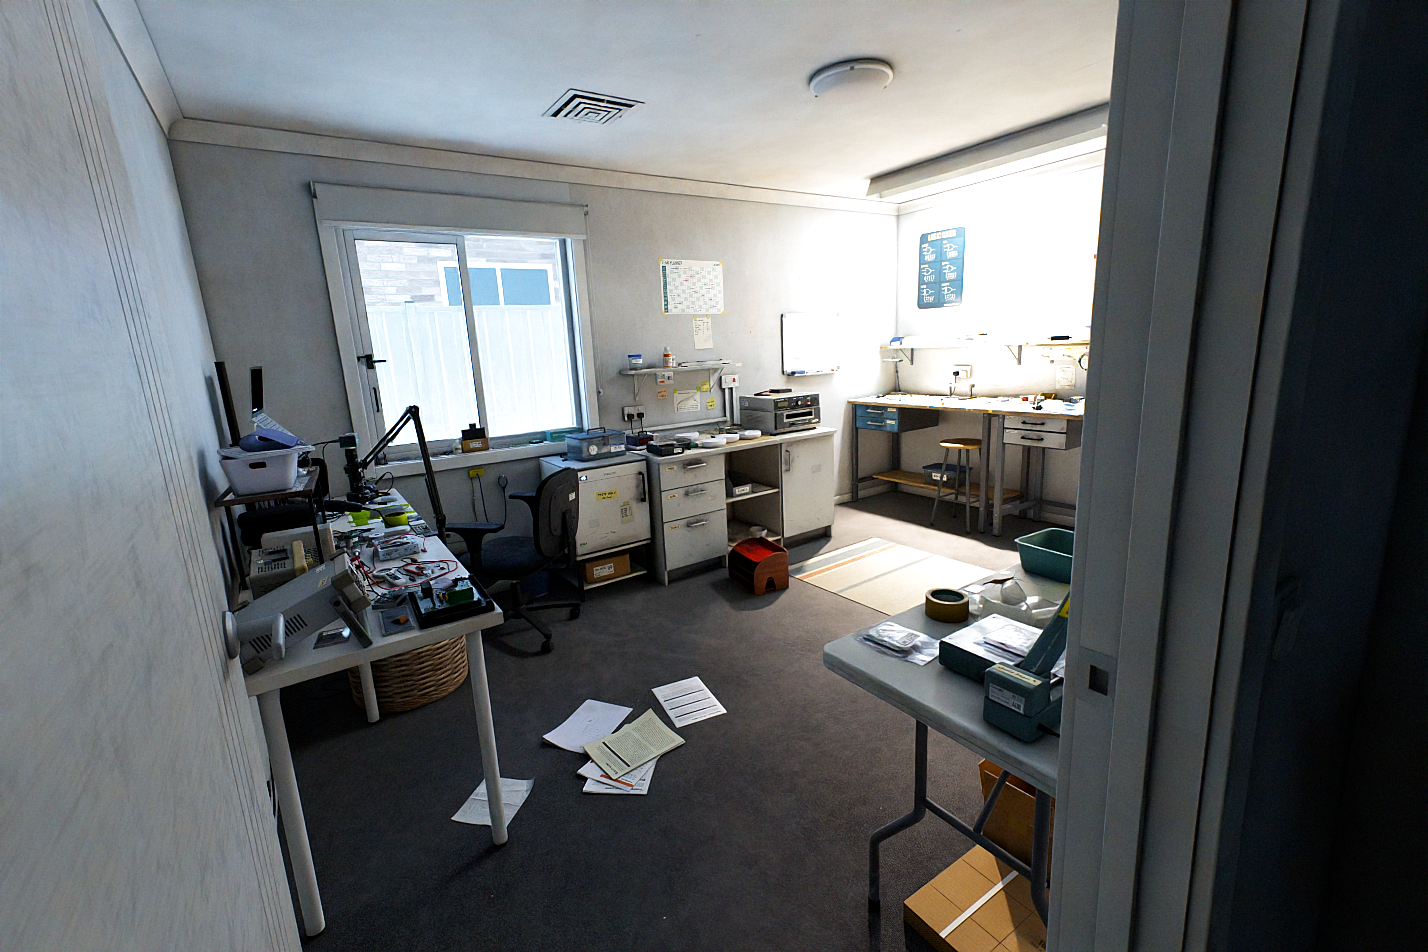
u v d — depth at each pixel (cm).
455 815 194.4
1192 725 58.3
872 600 332.8
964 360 487.5
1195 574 56.2
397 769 217.7
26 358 37.0
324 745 233.7
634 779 205.1
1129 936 65.5
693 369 401.9
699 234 415.1
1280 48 46.7
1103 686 65.9
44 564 34.1
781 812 188.5
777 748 217.7
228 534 216.1
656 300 404.3
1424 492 87.8
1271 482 52.1
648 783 203.3
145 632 49.6
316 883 155.9
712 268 424.5
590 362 383.1
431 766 218.2
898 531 446.4
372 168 307.2
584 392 386.0
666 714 240.9
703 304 424.7
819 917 154.4
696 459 365.5
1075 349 398.4
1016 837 166.9
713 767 209.8
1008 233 443.7
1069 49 240.2
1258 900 78.3
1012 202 438.1
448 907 162.8
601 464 342.4
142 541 53.6
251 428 295.2
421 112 267.5
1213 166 50.2
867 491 545.3
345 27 197.1
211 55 211.6
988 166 365.2
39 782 29.4
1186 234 51.9
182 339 198.1
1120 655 61.5
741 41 218.3
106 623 41.6
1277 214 48.5
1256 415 51.3
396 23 196.0
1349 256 60.7
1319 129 46.1
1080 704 66.8
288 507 216.4
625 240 386.3
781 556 350.3
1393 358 76.9
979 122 318.5
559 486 290.9
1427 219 75.6
